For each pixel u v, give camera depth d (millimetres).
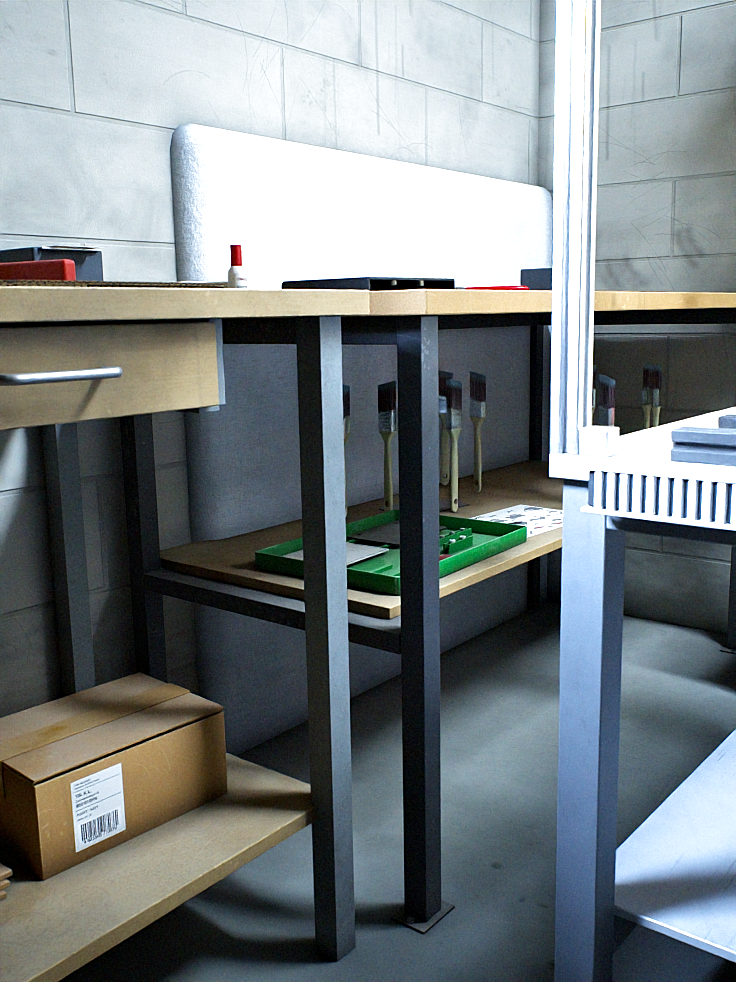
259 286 1572
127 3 1629
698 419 1211
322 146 2037
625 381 2672
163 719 1272
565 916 1029
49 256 1395
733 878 1088
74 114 1571
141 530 1675
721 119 2410
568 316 918
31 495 1578
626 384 2672
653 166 2534
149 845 1206
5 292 808
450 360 2404
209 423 1809
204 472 1824
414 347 1251
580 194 885
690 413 2572
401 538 1313
